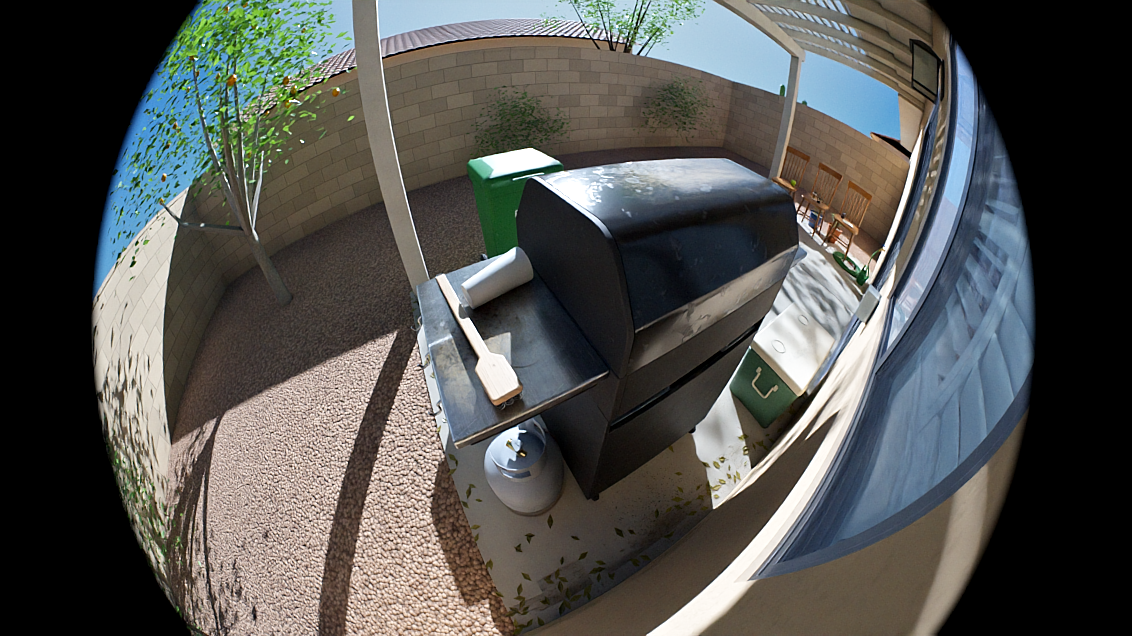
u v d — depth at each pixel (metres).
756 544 0.307
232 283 2.592
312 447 1.237
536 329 0.589
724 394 1.523
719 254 0.496
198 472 0.775
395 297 2.145
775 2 1.223
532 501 0.941
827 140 3.778
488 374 0.472
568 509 1.149
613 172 0.580
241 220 1.329
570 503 1.167
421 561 0.946
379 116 1.199
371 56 0.950
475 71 3.220
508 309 0.630
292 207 2.866
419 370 1.668
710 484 1.182
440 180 4.020
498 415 0.460
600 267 0.441
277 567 0.680
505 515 1.124
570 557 1.002
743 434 1.337
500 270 0.616
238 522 0.733
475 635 0.746
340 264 2.559
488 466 0.992
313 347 1.767
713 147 6.272
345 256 2.666
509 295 0.661
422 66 2.809
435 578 0.903
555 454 1.029
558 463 1.015
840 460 0.299
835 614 0.062
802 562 0.174
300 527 0.899
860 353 0.640
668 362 0.578
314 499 1.032
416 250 1.829
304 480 1.089
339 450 1.259
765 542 0.284
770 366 1.217
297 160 2.556
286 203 2.769
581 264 0.494
